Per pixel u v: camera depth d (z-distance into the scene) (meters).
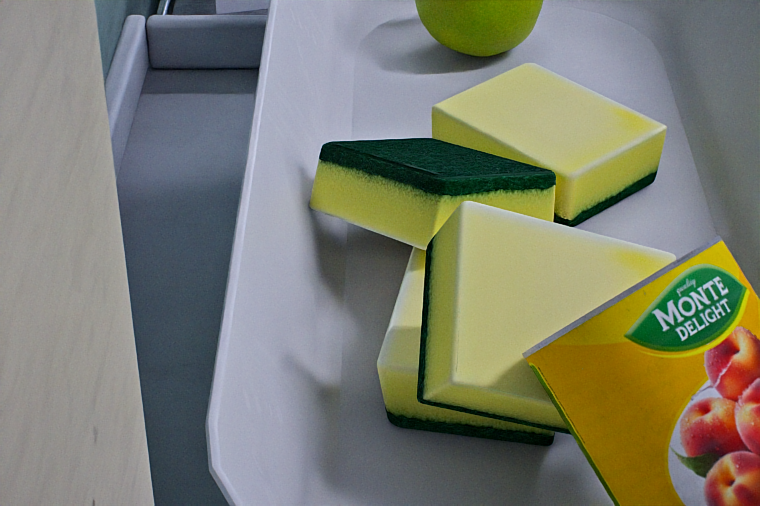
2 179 0.203
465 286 0.529
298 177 0.685
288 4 0.774
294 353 0.596
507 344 0.528
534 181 0.644
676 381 0.467
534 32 0.872
